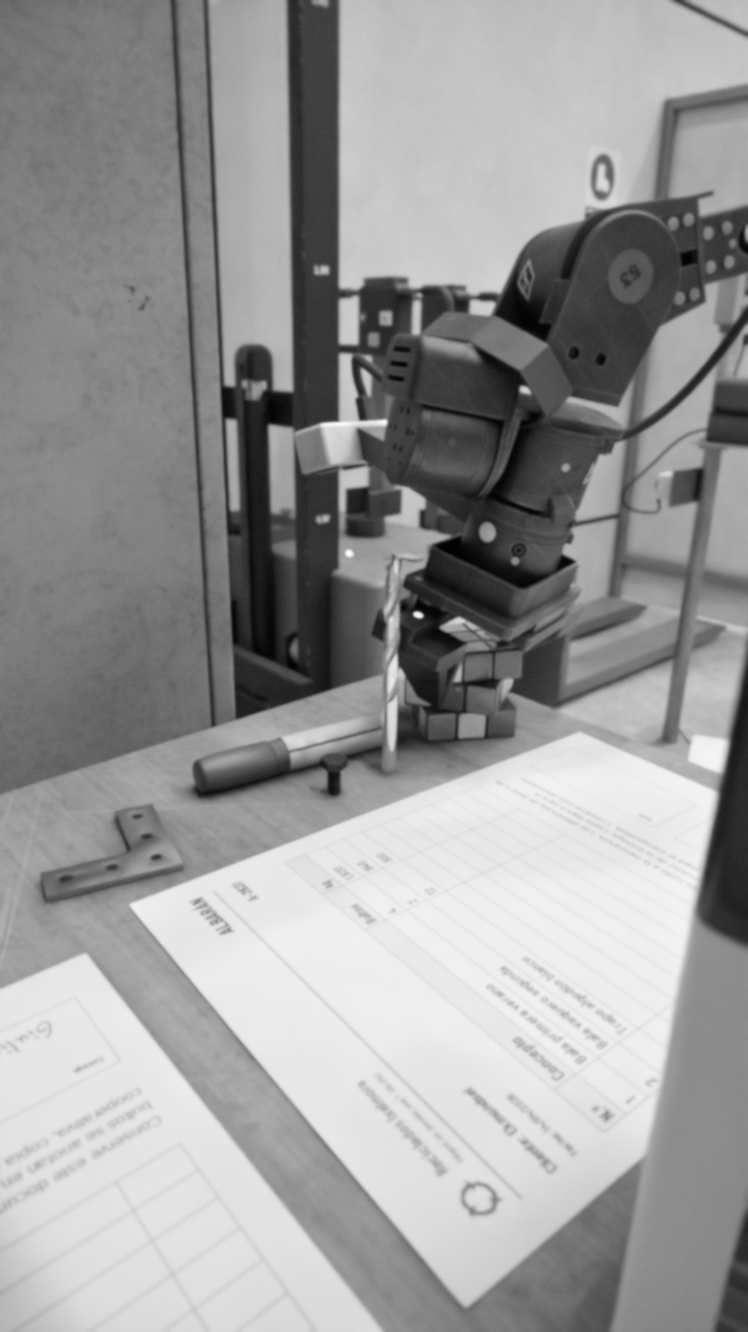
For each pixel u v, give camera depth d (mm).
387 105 2587
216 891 384
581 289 404
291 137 1642
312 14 1565
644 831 435
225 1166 254
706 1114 152
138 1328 212
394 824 438
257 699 2238
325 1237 237
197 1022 312
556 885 391
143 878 392
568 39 2995
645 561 3982
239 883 389
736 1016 143
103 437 504
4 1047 296
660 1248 167
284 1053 298
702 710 2967
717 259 443
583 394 427
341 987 328
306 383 1784
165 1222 238
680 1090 154
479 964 341
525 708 579
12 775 525
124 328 494
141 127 468
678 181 3495
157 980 331
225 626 601
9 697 510
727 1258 157
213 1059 296
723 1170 153
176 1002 321
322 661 2032
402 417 448
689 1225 161
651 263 408
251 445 2003
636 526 4008
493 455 436
